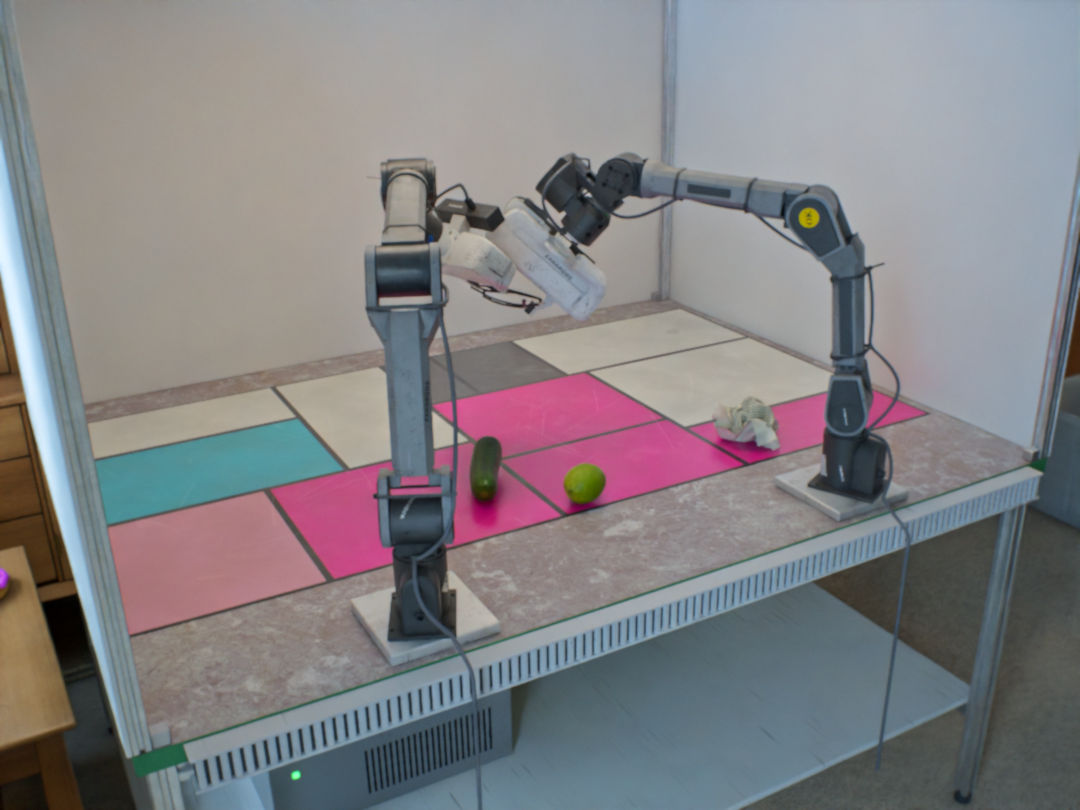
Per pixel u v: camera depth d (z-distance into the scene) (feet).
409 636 4.015
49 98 5.807
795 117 6.651
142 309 6.431
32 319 3.076
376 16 6.534
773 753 5.753
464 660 3.883
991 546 9.216
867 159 6.196
